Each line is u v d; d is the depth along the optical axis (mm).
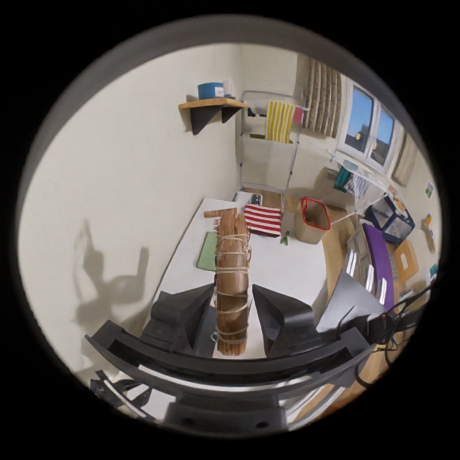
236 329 98
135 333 263
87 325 106
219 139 746
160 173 341
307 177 1653
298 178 1717
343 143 1082
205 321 323
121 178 214
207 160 653
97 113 85
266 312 94
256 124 1310
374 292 526
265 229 510
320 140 1182
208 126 549
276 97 958
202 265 430
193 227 560
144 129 223
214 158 745
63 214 92
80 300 113
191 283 404
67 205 98
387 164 822
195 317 90
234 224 135
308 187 1767
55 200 70
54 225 73
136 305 292
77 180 109
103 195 178
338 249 1281
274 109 695
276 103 650
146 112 200
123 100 121
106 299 187
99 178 158
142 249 323
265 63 603
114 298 213
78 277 122
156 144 285
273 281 401
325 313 268
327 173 1412
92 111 71
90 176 136
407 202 761
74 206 114
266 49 404
